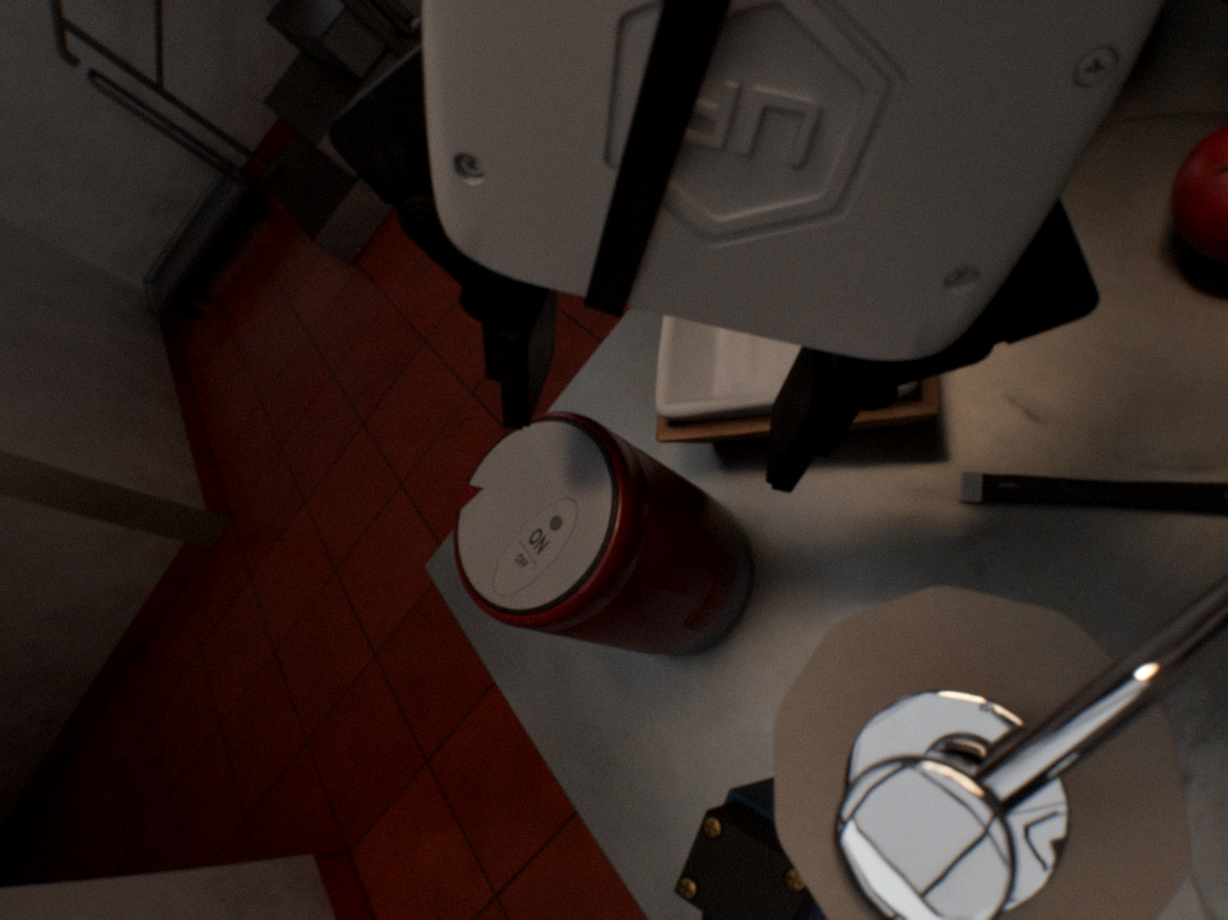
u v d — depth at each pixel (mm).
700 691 284
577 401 386
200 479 2313
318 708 1667
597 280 113
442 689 1463
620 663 310
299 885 1280
